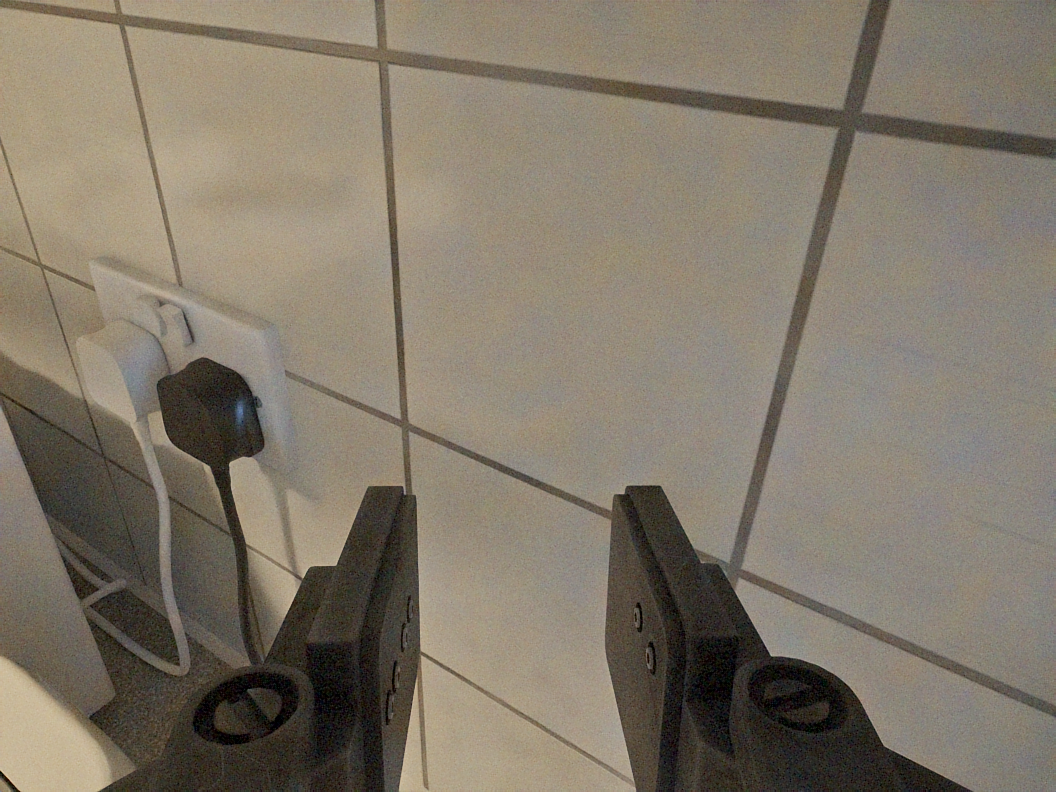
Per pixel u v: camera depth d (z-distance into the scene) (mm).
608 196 215
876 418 198
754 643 86
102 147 354
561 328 245
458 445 300
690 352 222
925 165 167
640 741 90
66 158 378
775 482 224
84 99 346
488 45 216
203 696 68
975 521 195
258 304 337
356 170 267
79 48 330
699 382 224
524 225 236
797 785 60
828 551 224
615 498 110
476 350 272
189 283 363
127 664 535
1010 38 149
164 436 454
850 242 183
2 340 539
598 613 296
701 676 76
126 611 577
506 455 287
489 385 276
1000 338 173
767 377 211
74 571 611
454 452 304
